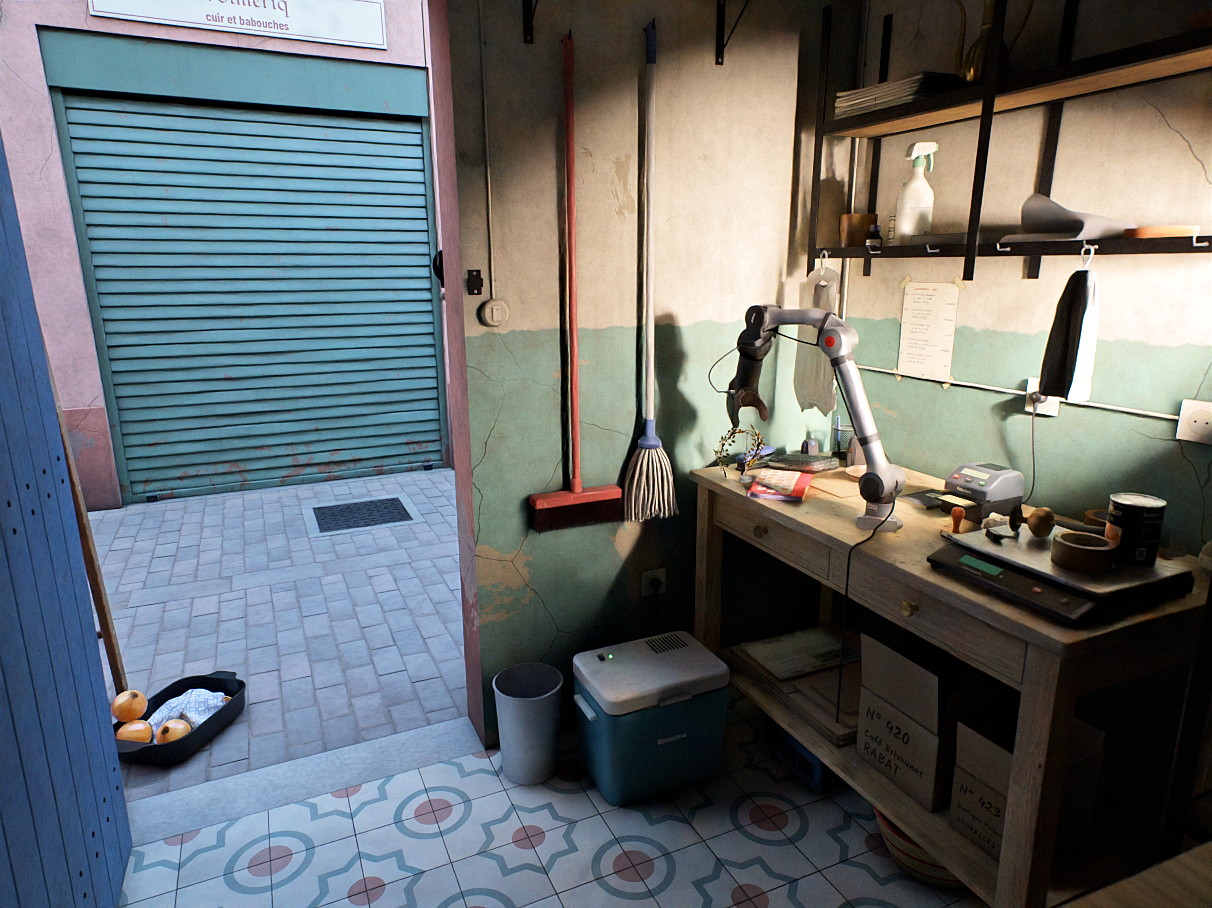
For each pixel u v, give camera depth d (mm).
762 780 2204
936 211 2150
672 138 2162
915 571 1568
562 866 1898
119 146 4376
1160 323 1664
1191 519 1651
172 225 4552
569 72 1960
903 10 2185
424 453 5486
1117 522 1449
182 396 4774
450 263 2096
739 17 2063
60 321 4361
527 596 2291
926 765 1750
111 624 2536
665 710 2079
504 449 2158
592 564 2360
